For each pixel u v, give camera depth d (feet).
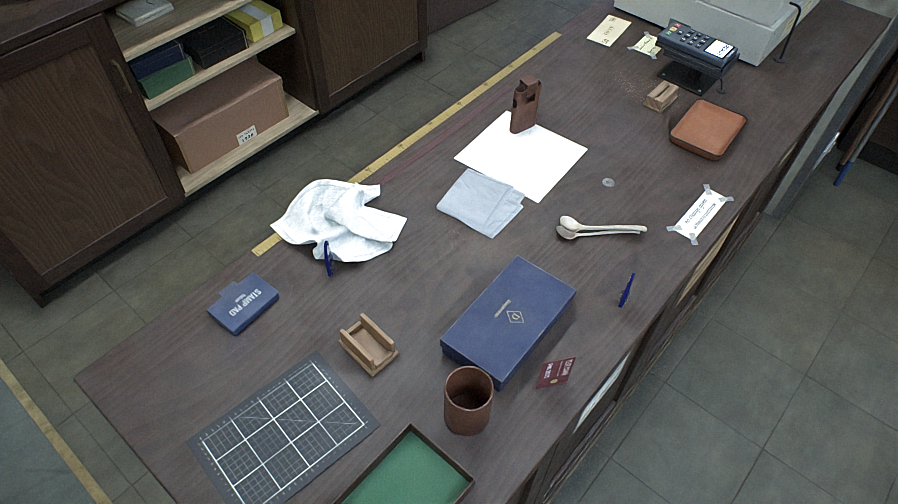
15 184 6.129
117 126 6.631
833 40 5.357
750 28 4.923
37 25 5.529
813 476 6.031
